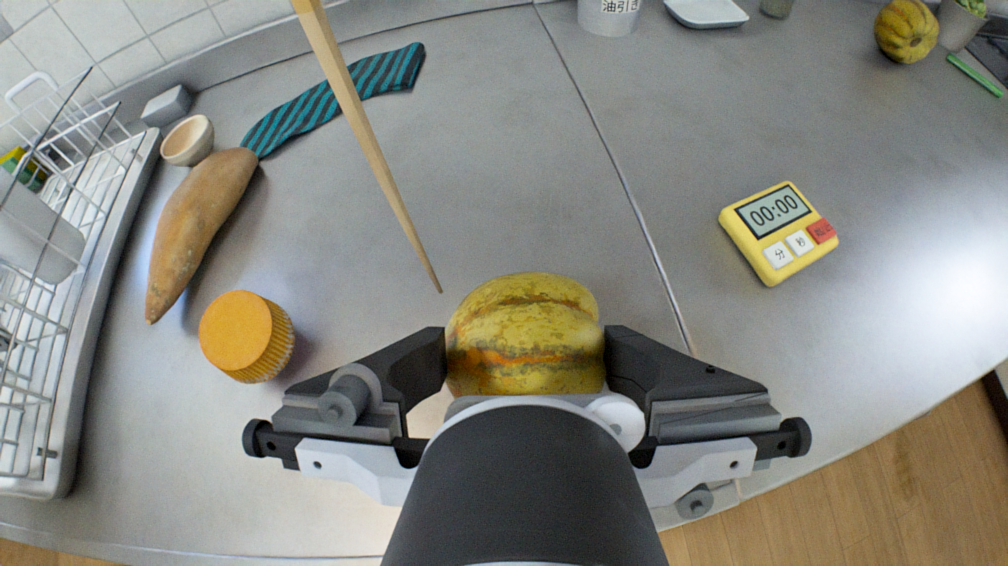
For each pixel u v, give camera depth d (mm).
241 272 317
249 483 230
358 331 282
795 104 365
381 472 97
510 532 51
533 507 56
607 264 291
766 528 827
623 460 81
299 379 266
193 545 207
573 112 373
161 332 294
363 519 218
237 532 213
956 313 235
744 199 290
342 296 297
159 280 277
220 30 433
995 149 319
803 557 770
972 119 347
